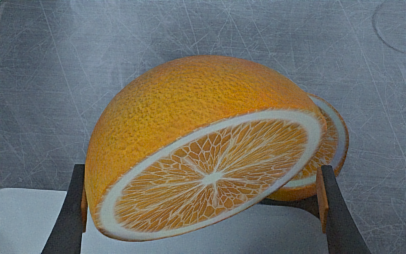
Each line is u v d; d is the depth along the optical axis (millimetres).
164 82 325
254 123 326
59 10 808
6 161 730
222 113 315
